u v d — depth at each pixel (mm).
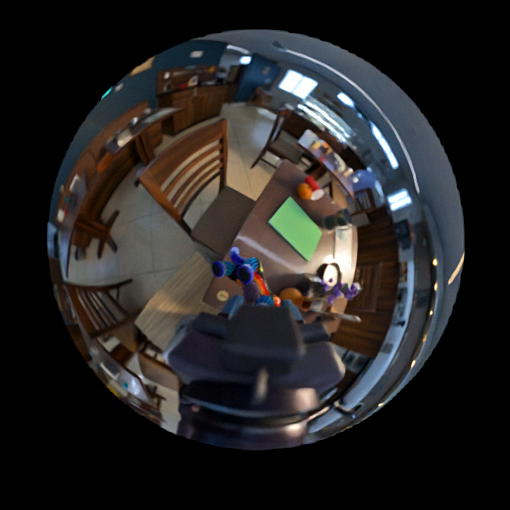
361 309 518
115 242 616
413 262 921
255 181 1348
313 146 727
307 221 468
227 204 682
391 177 2018
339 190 1264
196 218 1035
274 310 55
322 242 492
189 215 1015
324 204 562
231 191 709
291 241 418
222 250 621
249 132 1594
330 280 187
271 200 438
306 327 61
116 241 625
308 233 456
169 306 323
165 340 263
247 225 385
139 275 709
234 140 1419
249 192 1285
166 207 314
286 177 501
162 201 283
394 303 524
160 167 210
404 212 1555
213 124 265
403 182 1445
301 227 448
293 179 515
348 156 1703
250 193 1286
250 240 378
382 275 990
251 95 1722
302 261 430
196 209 1049
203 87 482
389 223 1115
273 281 375
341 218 410
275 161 1571
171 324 303
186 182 371
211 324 60
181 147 237
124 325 207
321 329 56
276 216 418
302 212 469
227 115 1591
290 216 440
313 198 530
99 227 382
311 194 454
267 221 413
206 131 271
